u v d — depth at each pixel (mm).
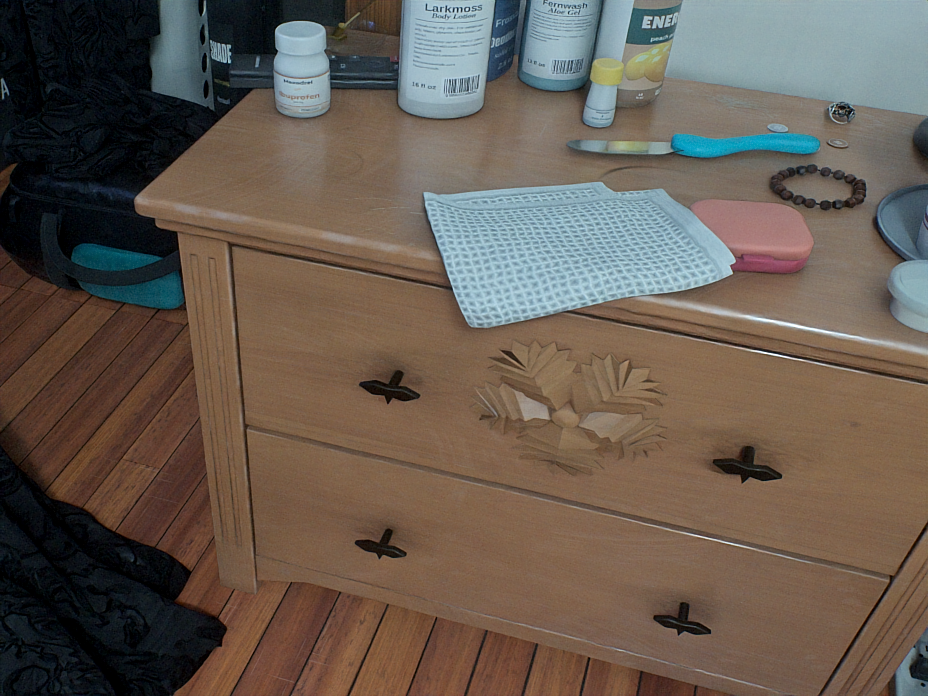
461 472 999
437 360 906
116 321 1655
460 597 1127
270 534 1154
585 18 987
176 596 1235
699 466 898
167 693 1118
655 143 941
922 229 813
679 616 1011
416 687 1153
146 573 1236
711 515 933
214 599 1237
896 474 841
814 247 828
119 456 1418
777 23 1087
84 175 1545
